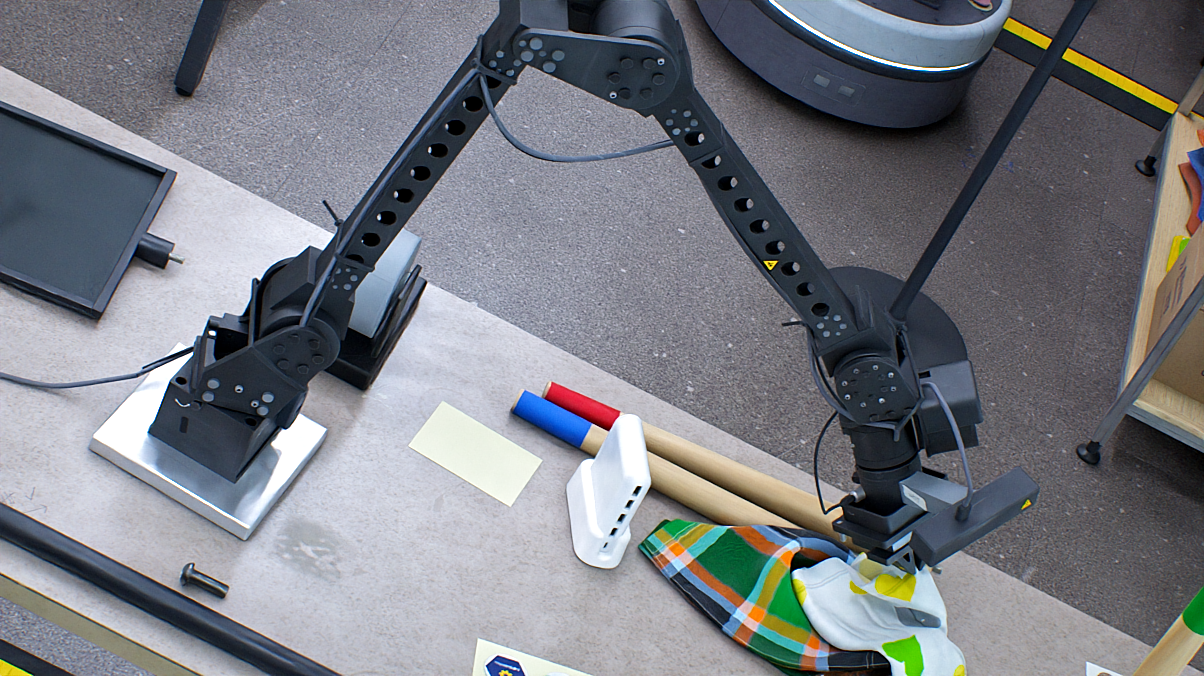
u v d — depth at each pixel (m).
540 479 2.502
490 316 2.649
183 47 4.002
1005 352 4.229
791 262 2.274
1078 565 3.904
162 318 2.467
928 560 2.291
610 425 2.566
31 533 2.186
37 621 3.095
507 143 4.134
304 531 2.337
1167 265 4.312
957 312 4.260
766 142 4.409
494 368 2.593
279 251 2.599
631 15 2.076
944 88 4.514
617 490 2.403
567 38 2.046
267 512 2.334
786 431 3.875
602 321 3.901
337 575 2.314
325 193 3.875
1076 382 4.243
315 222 3.818
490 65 2.087
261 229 2.613
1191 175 4.543
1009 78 4.868
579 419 2.544
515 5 2.070
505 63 2.089
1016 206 4.558
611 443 2.444
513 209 4.017
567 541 2.454
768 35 4.444
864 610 2.491
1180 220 4.450
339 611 2.284
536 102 4.244
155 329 2.453
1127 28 5.186
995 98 4.796
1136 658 2.639
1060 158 4.729
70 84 3.837
